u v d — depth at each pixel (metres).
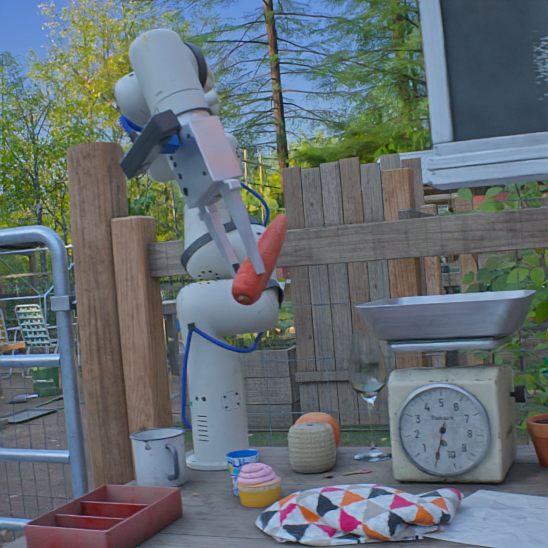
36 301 15.553
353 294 5.300
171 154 1.058
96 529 0.998
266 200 6.874
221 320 1.354
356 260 1.809
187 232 1.447
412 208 2.588
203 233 1.423
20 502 4.135
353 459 1.344
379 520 0.925
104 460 1.989
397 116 20.115
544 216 1.666
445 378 1.141
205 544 0.972
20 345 8.366
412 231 1.763
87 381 2.008
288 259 1.863
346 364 5.333
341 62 22.115
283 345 6.446
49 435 5.979
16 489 4.412
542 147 0.721
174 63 1.037
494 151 0.736
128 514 1.051
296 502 0.985
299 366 5.445
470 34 0.792
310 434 1.269
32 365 2.129
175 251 1.961
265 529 0.993
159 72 1.032
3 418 6.430
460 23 0.795
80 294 2.005
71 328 2.094
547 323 6.484
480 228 1.713
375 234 1.792
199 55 1.107
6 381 9.638
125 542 0.953
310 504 0.977
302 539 0.943
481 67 0.790
